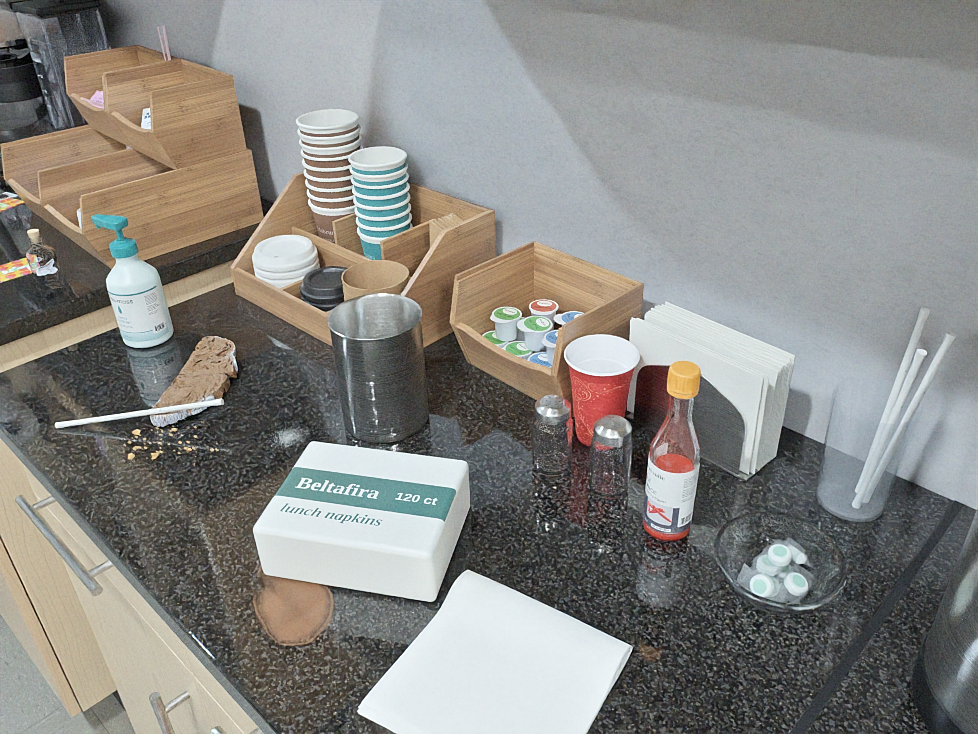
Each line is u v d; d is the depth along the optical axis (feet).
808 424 3.054
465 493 2.662
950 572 2.492
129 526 2.733
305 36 4.232
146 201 4.349
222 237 4.699
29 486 4.358
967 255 2.428
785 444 3.023
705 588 2.459
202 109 4.393
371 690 2.184
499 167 3.636
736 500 2.777
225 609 2.431
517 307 3.591
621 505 2.769
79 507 2.817
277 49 4.451
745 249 2.940
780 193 2.760
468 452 3.022
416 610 2.412
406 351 2.916
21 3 4.985
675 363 2.371
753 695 2.153
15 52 5.458
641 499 2.791
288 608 2.426
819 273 2.779
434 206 3.905
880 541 2.605
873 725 2.075
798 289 2.858
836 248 2.701
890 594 2.429
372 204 3.767
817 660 2.239
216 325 3.850
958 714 1.933
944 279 2.502
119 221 3.443
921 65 2.310
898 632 2.311
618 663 2.194
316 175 3.933
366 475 2.609
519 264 3.492
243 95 4.884
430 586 2.385
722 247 3.003
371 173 3.686
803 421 3.064
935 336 2.591
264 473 2.947
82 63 4.952
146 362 3.590
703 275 3.111
